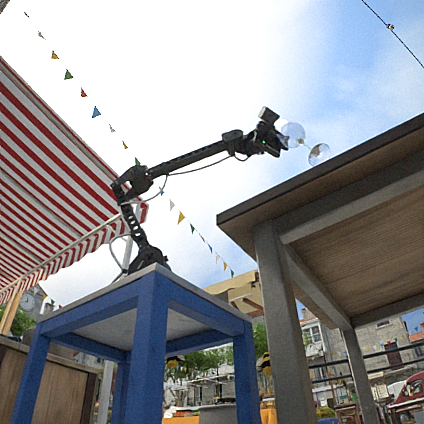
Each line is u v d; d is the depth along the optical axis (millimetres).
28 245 2995
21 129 2031
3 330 2895
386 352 1173
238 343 595
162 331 411
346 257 600
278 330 373
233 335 606
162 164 1027
